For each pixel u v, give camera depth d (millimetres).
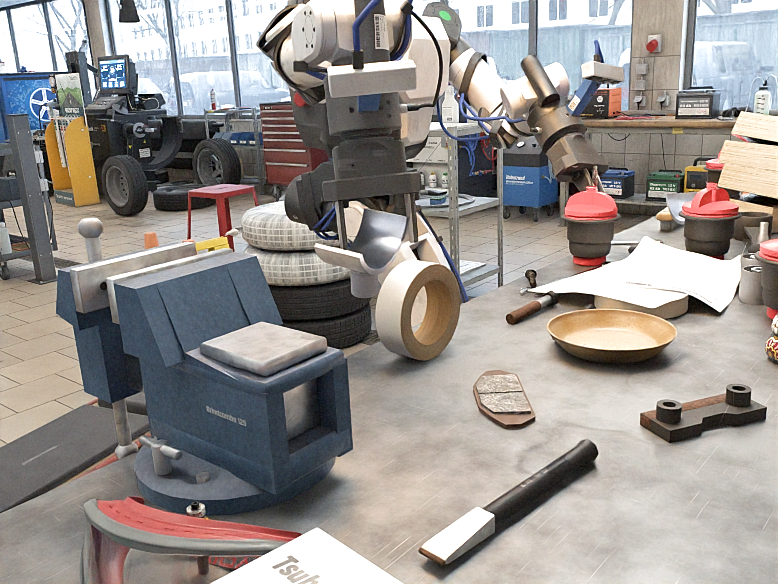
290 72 1058
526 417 716
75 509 608
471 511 549
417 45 1475
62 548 557
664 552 518
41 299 4535
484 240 5495
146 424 2534
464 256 5057
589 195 1236
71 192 8123
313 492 615
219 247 3105
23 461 2323
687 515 559
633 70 5869
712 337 910
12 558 548
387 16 877
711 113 5064
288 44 1049
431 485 617
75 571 530
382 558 527
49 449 2391
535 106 1394
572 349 851
